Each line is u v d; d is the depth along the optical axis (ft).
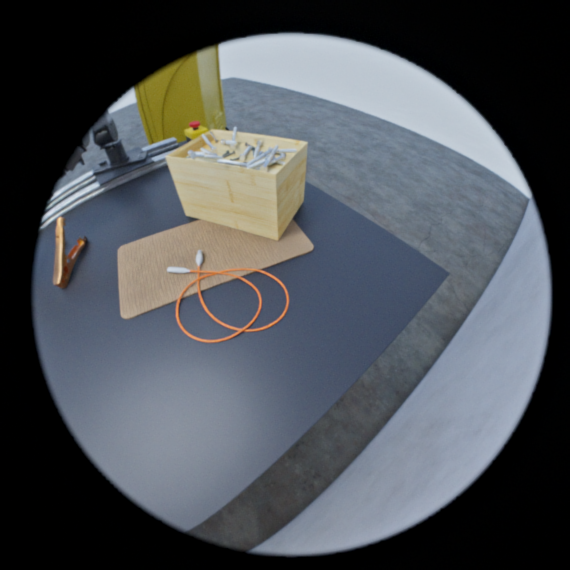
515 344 1.618
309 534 1.736
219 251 1.588
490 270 4.936
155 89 4.753
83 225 1.777
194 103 5.249
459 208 6.342
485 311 3.289
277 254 1.586
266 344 1.223
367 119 10.645
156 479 0.845
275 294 1.409
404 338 3.920
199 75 4.728
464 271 4.877
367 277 1.506
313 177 6.898
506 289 3.055
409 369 3.606
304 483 2.712
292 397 1.074
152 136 5.759
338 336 1.260
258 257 1.565
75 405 0.979
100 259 1.547
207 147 1.670
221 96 6.776
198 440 0.952
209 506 0.805
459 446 1.255
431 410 2.169
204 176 1.440
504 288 3.202
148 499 0.789
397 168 7.544
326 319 1.319
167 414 1.005
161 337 1.225
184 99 5.136
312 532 1.740
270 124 9.625
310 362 1.173
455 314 4.222
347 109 11.539
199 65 4.709
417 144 9.079
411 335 3.955
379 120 10.692
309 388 1.100
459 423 1.497
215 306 1.349
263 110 10.923
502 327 2.169
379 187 6.718
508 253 5.033
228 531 2.334
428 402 2.432
